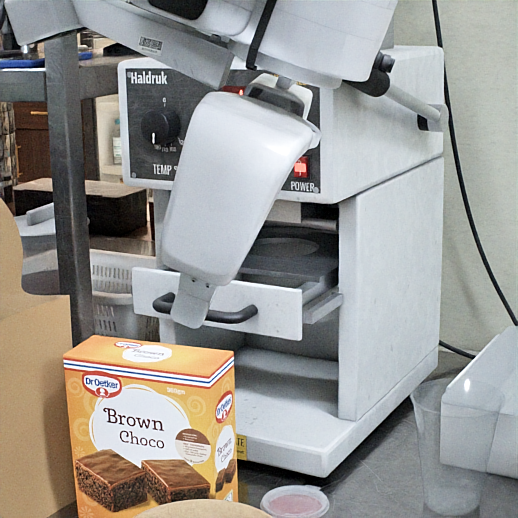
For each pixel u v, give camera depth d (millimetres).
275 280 1279
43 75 1122
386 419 1192
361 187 1017
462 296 1389
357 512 976
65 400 986
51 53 1111
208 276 449
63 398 983
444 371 1337
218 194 437
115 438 926
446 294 1401
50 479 983
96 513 959
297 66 482
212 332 1251
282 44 466
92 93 1160
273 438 1048
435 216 1238
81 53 1249
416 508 979
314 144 513
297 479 1050
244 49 489
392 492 1014
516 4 1250
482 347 1392
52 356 964
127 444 923
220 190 437
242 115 453
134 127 1058
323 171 959
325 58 470
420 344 1242
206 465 897
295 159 445
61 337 970
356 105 983
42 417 965
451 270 1389
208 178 437
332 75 477
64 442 993
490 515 957
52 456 983
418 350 1238
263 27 464
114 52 1374
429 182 1204
